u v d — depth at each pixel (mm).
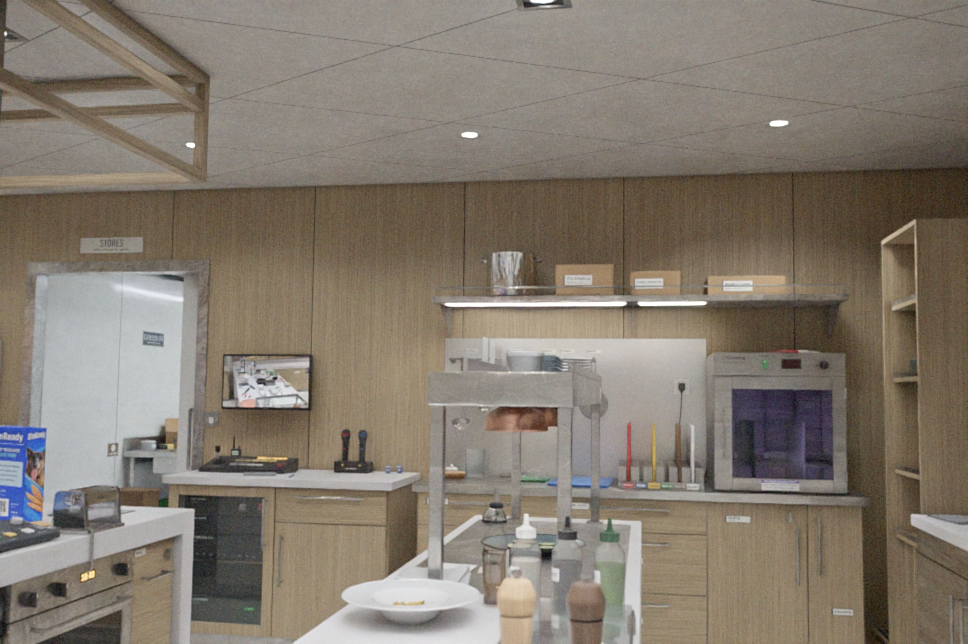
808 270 4807
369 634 1645
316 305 5267
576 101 3740
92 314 6492
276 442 5247
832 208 4809
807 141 4274
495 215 5123
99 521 2923
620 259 4983
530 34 3054
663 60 3273
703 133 4167
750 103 3736
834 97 3648
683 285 4566
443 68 3382
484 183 5148
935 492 3491
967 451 3482
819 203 4822
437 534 1959
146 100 3800
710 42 3102
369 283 5221
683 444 4848
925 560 3383
